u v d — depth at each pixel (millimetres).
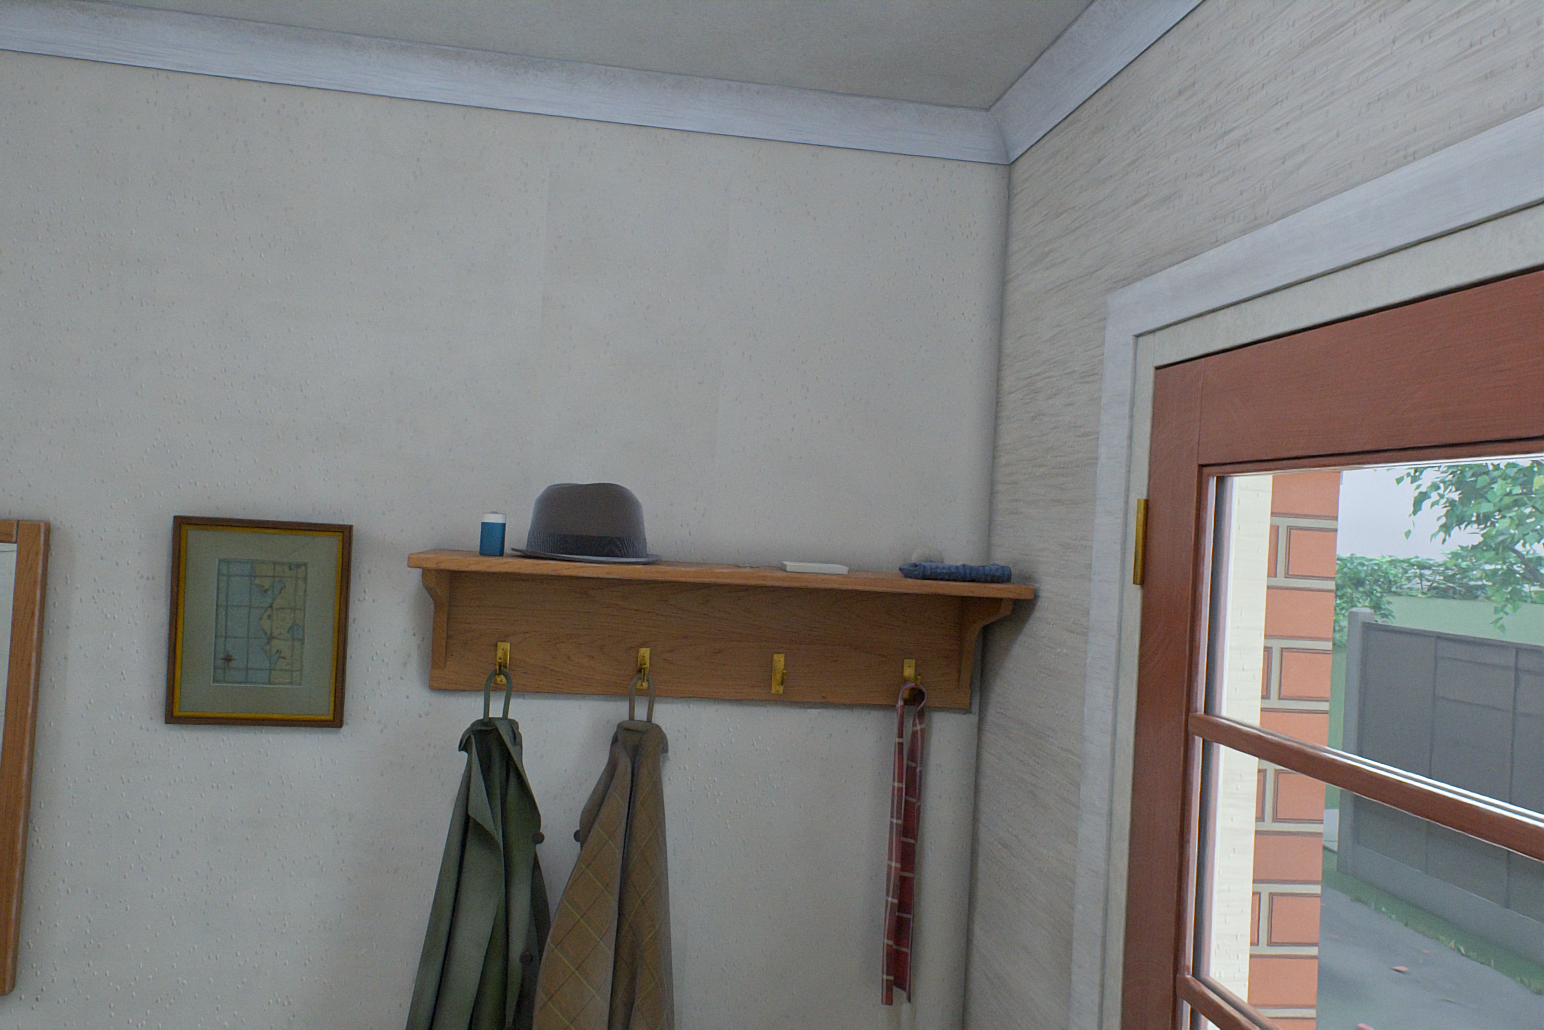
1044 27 1547
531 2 1563
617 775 1731
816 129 1860
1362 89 1033
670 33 1633
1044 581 1668
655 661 1814
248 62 1733
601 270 1822
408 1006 1776
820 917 1871
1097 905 1422
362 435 1768
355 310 1767
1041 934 1609
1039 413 1725
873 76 1742
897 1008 1890
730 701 1850
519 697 1801
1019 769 1721
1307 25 1121
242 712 1732
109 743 1715
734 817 1851
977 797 1893
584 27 1631
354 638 1765
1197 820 1255
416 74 1761
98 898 1713
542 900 1774
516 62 1751
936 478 1901
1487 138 861
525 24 1633
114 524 1716
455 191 1789
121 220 1719
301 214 1756
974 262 1912
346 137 1766
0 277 1695
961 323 1908
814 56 1681
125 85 1721
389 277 1774
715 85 1794
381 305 1772
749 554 1855
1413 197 937
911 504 1895
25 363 1700
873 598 1866
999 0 1478
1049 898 1589
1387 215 968
